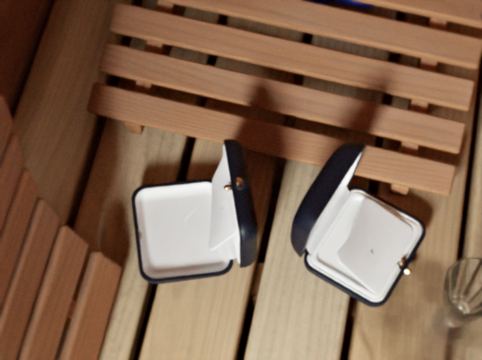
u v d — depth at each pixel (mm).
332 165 851
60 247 824
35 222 776
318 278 924
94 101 970
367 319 906
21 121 996
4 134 647
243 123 956
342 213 932
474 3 965
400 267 915
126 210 953
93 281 868
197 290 917
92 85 1015
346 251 891
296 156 947
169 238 928
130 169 973
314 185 844
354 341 899
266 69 1025
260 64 970
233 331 900
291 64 963
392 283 902
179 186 945
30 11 1013
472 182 990
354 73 958
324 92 957
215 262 920
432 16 968
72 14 1054
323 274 905
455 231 946
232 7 977
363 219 913
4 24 945
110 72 976
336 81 962
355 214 934
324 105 954
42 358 801
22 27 998
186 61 971
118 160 977
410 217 931
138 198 939
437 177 935
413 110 958
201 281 921
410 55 1034
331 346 895
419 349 894
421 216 952
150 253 919
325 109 953
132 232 943
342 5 1062
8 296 748
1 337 737
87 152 987
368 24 966
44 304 803
